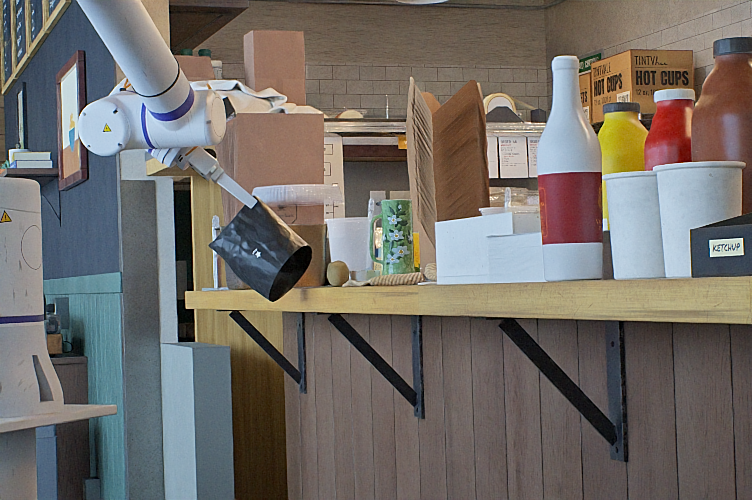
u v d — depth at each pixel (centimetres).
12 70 687.0
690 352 198.1
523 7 847.4
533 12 853.1
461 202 303.2
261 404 431.9
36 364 179.4
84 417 181.3
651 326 207.7
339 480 346.7
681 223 167.1
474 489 269.6
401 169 400.4
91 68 470.7
